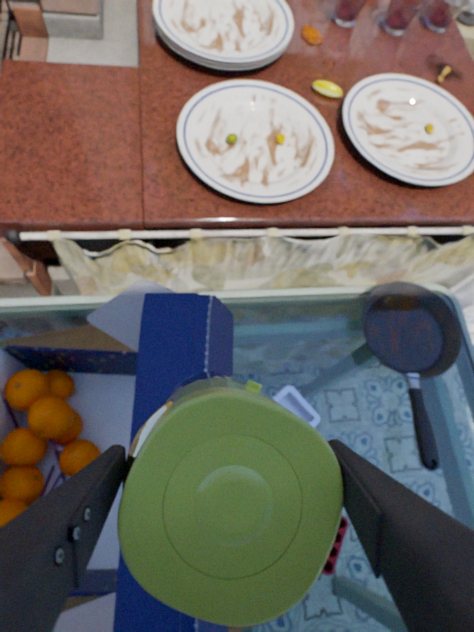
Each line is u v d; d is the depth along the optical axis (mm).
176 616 291
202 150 633
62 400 559
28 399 554
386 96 742
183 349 367
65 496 100
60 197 588
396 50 817
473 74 822
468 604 64
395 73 790
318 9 832
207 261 671
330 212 644
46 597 78
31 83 659
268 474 116
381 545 92
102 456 126
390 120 730
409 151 708
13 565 74
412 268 772
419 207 672
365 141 686
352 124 693
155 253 627
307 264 724
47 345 685
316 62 771
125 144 639
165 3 725
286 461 117
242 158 652
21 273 707
